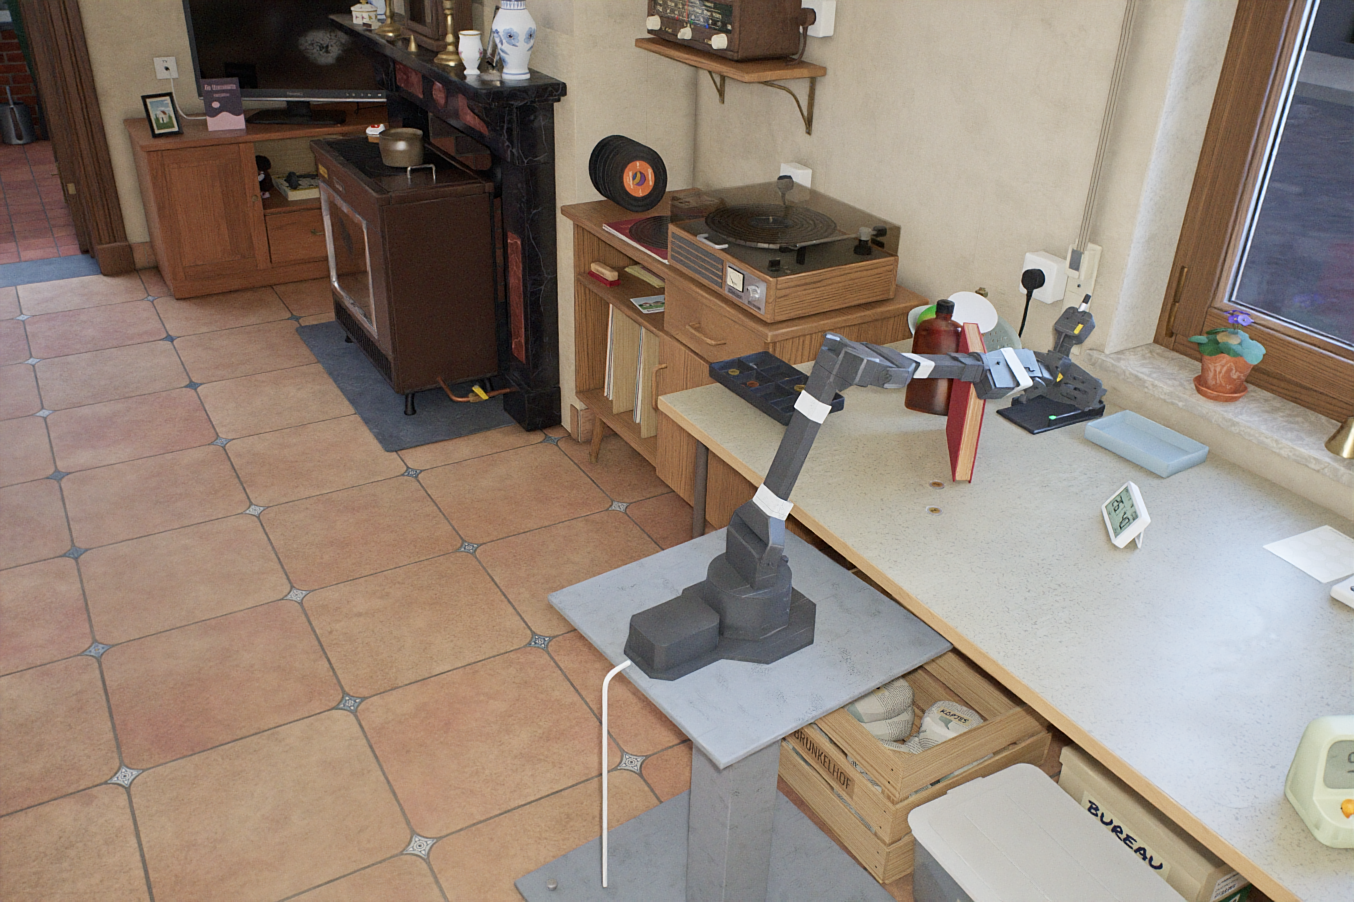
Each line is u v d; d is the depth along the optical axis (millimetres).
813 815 2209
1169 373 2095
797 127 2839
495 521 3111
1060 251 2206
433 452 3444
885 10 2476
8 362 3915
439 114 3647
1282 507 1825
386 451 3437
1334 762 1201
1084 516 1782
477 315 3597
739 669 1578
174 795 2206
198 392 3756
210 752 2310
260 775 2259
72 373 3854
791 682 1557
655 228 2877
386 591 2812
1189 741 1339
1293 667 1467
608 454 3465
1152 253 2100
